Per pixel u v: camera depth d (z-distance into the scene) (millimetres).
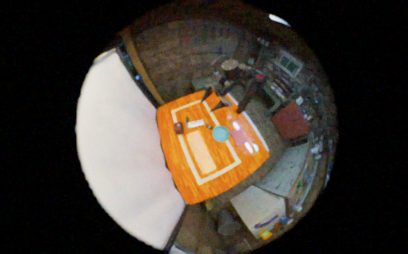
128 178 135
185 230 191
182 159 514
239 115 691
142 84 2470
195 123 617
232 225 488
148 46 469
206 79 1571
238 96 2014
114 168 96
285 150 1271
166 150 535
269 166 1199
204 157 527
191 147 556
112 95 137
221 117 674
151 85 1070
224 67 194
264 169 1179
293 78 734
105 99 95
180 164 498
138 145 295
